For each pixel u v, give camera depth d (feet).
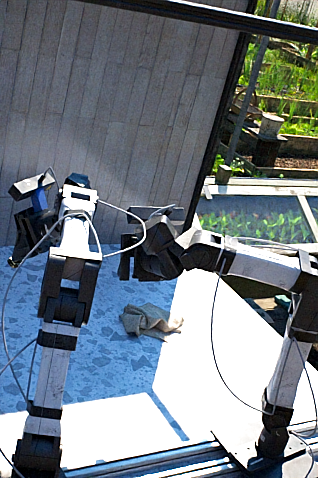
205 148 7.972
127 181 7.676
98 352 6.053
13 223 7.244
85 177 4.933
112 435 5.165
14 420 5.048
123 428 5.264
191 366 6.217
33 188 4.905
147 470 4.935
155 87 7.263
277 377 4.893
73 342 4.109
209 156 7.993
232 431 5.360
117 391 5.640
